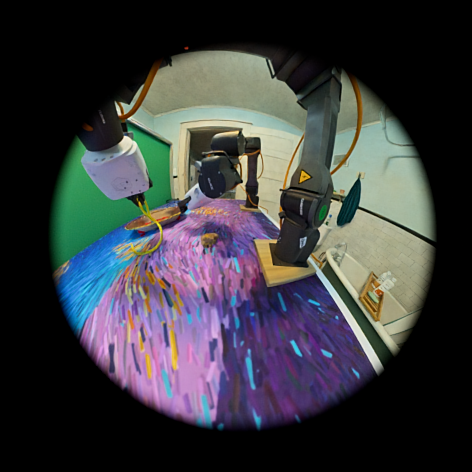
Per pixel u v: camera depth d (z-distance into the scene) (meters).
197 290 0.118
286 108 0.400
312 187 0.095
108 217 0.152
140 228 0.189
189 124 0.563
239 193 1.263
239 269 0.170
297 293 0.123
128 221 0.294
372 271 0.307
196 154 2.273
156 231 0.246
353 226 0.617
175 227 0.287
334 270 0.475
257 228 0.341
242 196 1.283
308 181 0.099
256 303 0.112
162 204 0.655
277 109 0.458
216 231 0.290
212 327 0.074
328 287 0.125
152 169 0.398
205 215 0.418
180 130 0.581
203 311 0.091
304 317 0.083
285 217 0.155
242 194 1.267
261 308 0.104
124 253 0.121
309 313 0.087
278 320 0.086
